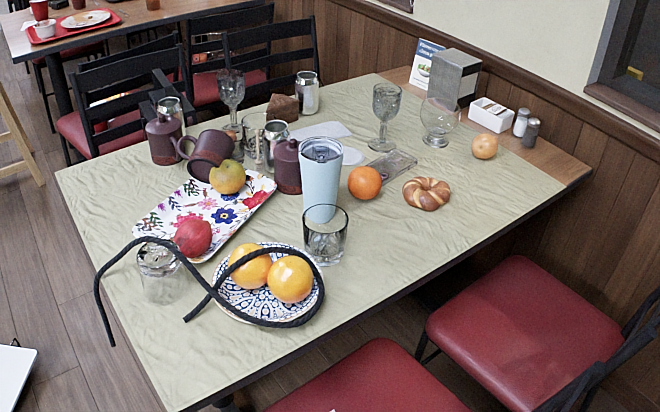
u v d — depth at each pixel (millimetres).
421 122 1413
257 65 1802
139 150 1265
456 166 1245
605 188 1326
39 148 2628
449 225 1068
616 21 1182
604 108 1247
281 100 1346
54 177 2417
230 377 769
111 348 1651
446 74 1433
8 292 1813
